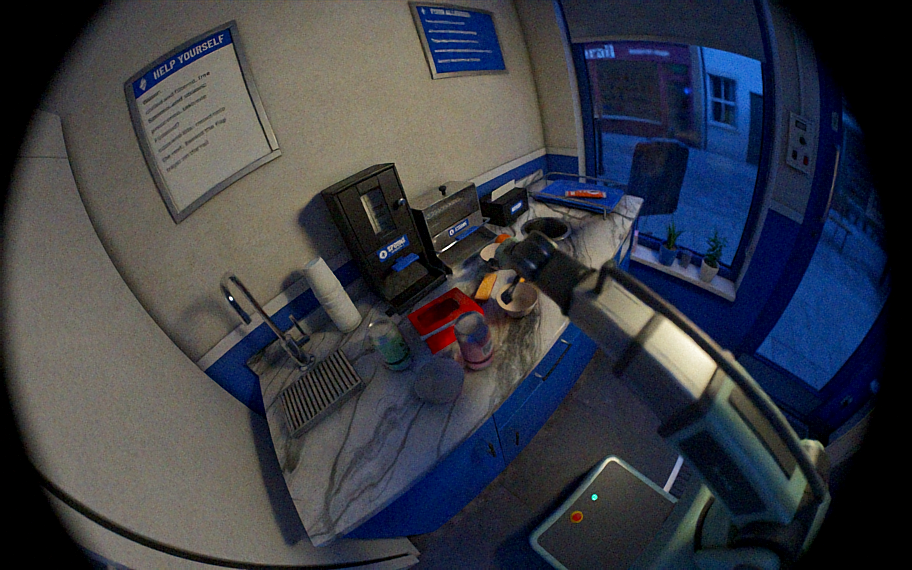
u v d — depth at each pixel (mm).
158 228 346
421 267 798
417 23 526
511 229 904
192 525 145
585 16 552
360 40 476
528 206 992
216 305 519
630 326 242
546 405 871
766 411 81
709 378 158
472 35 660
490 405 439
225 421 472
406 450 406
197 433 334
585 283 302
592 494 629
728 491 89
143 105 184
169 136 281
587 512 583
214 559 128
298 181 570
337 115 557
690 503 168
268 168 503
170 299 415
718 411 128
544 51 800
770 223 413
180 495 172
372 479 369
